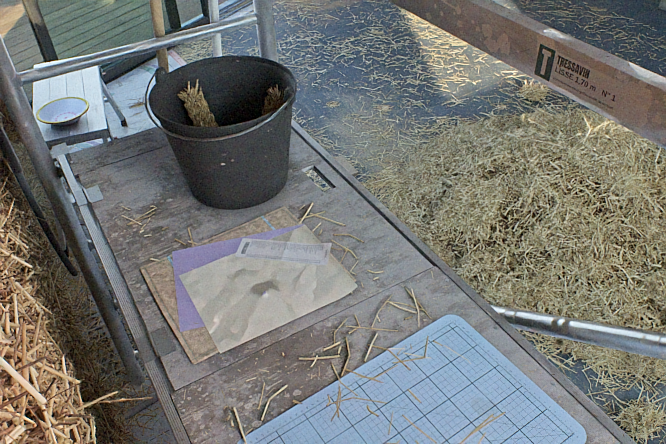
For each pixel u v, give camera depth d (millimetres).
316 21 4504
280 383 972
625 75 637
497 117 3205
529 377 962
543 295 2246
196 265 1181
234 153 1188
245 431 910
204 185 1268
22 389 527
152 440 1961
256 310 1082
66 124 2516
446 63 3907
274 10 4708
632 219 2278
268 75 1346
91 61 1420
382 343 1025
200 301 1107
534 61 742
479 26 804
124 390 2111
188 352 1022
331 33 4336
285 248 1204
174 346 1036
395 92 3644
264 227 1260
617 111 662
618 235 2250
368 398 942
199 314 1083
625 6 4494
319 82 3779
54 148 1529
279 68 1321
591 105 690
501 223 2492
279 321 1065
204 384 977
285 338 1044
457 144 2963
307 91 3697
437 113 3440
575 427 891
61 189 1557
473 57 3957
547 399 928
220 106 1407
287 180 1389
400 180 2924
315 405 936
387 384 960
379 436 892
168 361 1014
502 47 781
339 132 3327
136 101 3685
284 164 1316
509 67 3830
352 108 3519
